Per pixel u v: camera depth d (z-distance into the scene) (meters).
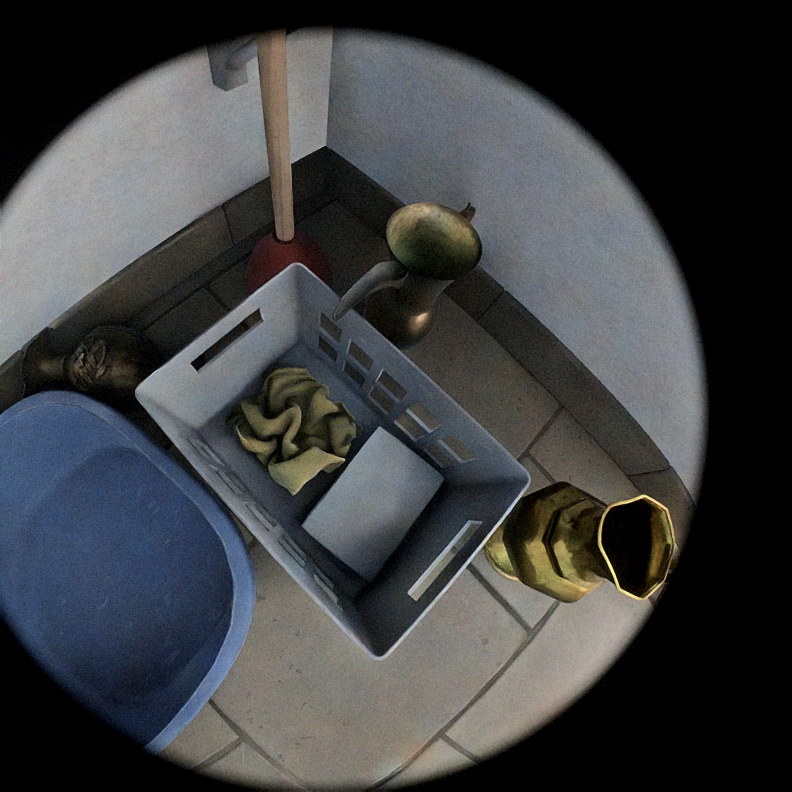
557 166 0.279
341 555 0.372
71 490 0.410
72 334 0.421
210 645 0.327
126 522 0.404
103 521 0.402
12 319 0.345
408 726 0.357
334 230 0.544
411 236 0.362
